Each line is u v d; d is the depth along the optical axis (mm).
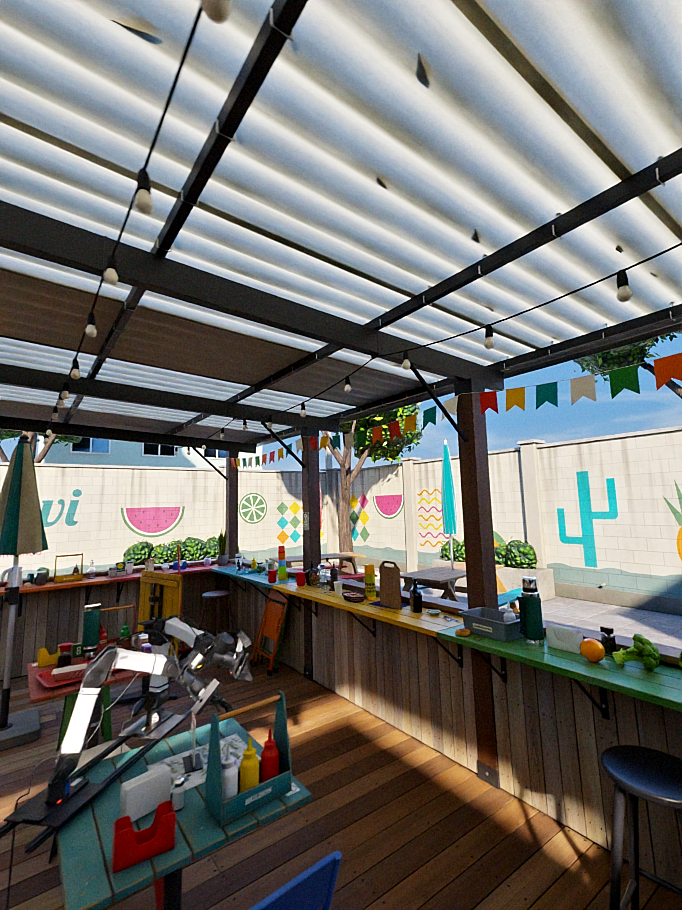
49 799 1442
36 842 1302
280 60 1131
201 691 1672
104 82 1210
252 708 1508
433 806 2511
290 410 4801
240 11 1017
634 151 1412
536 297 2310
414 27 1065
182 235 1849
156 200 1643
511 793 2594
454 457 9861
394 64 1137
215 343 2963
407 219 1731
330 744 3170
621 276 1479
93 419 5291
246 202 1659
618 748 1732
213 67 1141
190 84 1217
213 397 4295
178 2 1032
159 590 4098
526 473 8372
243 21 1035
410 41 1082
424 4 1029
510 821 2388
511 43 1077
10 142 1401
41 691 2424
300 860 2162
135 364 3414
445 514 6245
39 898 2019
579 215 1605
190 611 5770
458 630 2508
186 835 1327
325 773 2835
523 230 1778
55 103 1249
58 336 2865
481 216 1723
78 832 1359
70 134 1361
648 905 1909
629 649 1990
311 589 3982
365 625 3564
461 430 2990
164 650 1962
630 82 1184
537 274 2071
